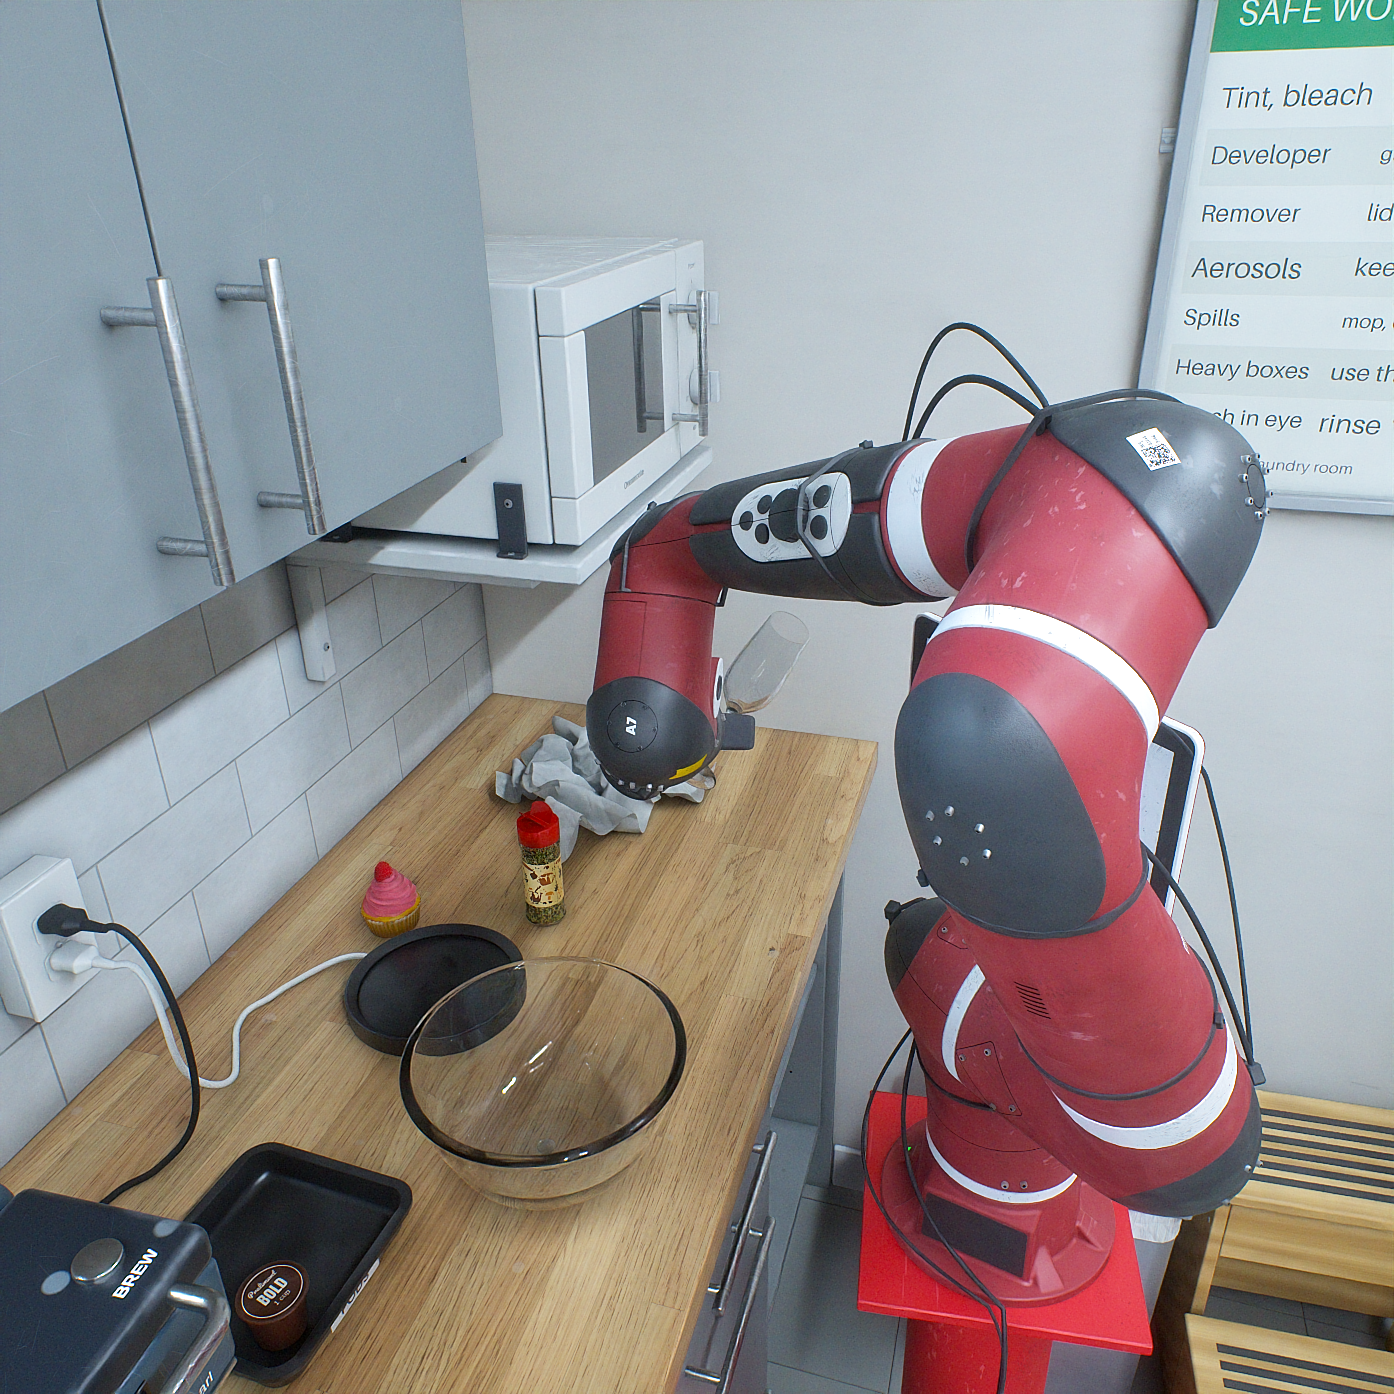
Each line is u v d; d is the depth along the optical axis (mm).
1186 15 1207
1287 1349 1564
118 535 643
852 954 1858
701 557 774
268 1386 832
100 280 612
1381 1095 1695
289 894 1362
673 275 1321
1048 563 486
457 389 985
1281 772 1527
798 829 1471
